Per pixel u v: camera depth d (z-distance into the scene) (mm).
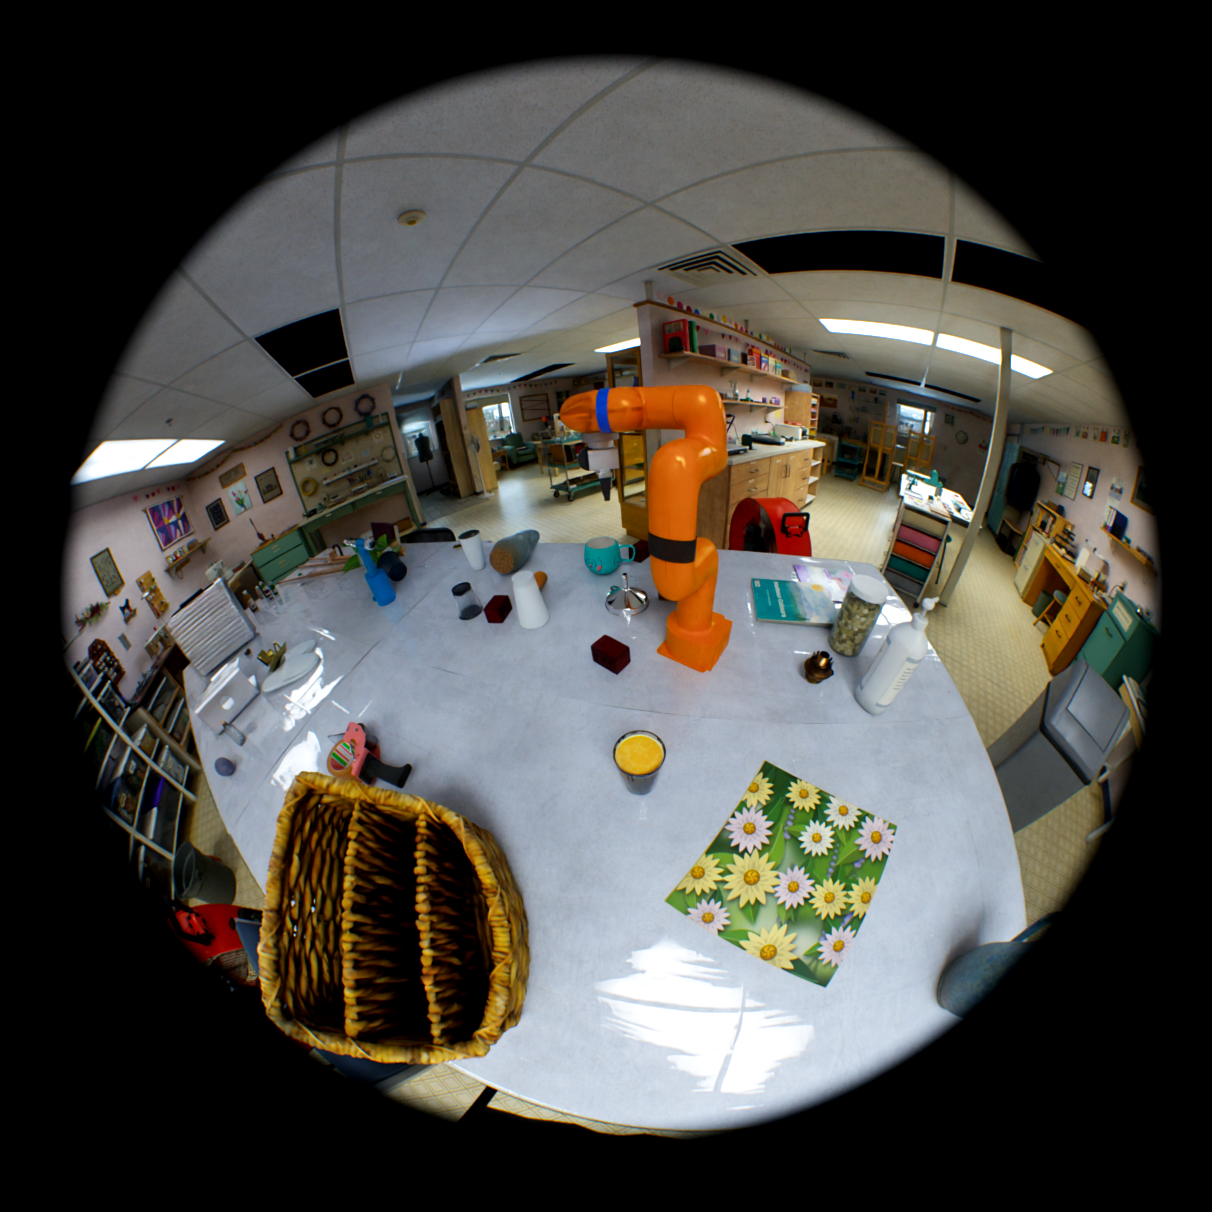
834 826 339
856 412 5521
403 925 199
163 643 794
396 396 4112
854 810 348
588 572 1075
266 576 2509
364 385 2618
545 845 388
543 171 372
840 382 5414
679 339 1709
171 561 1062
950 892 149
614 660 660
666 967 216
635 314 2367
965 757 328
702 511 2260
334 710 606
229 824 246
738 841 363
